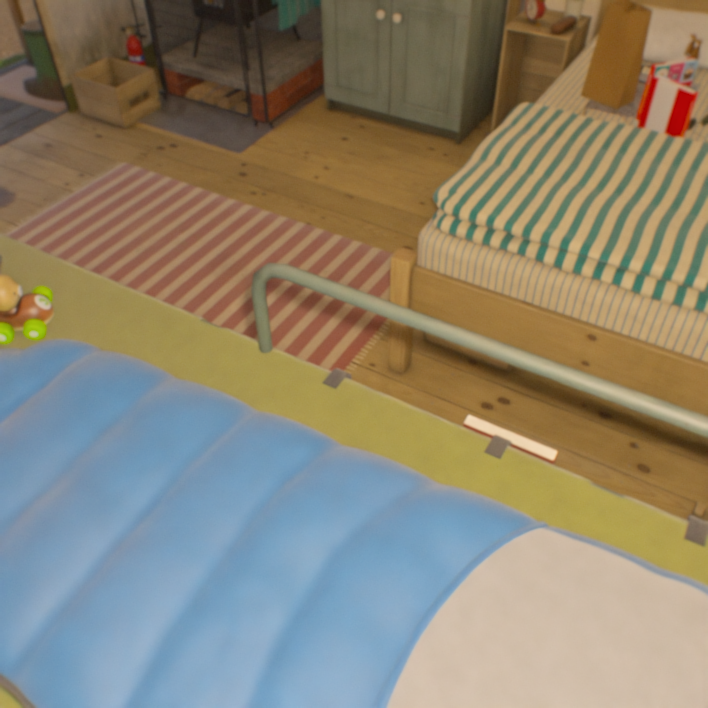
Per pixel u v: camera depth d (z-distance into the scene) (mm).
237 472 811
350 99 3626
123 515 775
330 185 3238
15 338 1078
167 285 2726
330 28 3441
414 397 2316
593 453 2150
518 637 681
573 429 2217
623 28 2444
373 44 3376
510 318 2024
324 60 3566
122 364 943
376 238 2945
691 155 2111
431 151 3449
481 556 742
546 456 953
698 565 800
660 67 2338
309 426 948
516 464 896
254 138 3547
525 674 657
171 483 811
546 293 1944
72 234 2966
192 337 1068
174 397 896
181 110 3763
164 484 808
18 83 3971
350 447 868
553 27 3077
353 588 706
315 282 892
